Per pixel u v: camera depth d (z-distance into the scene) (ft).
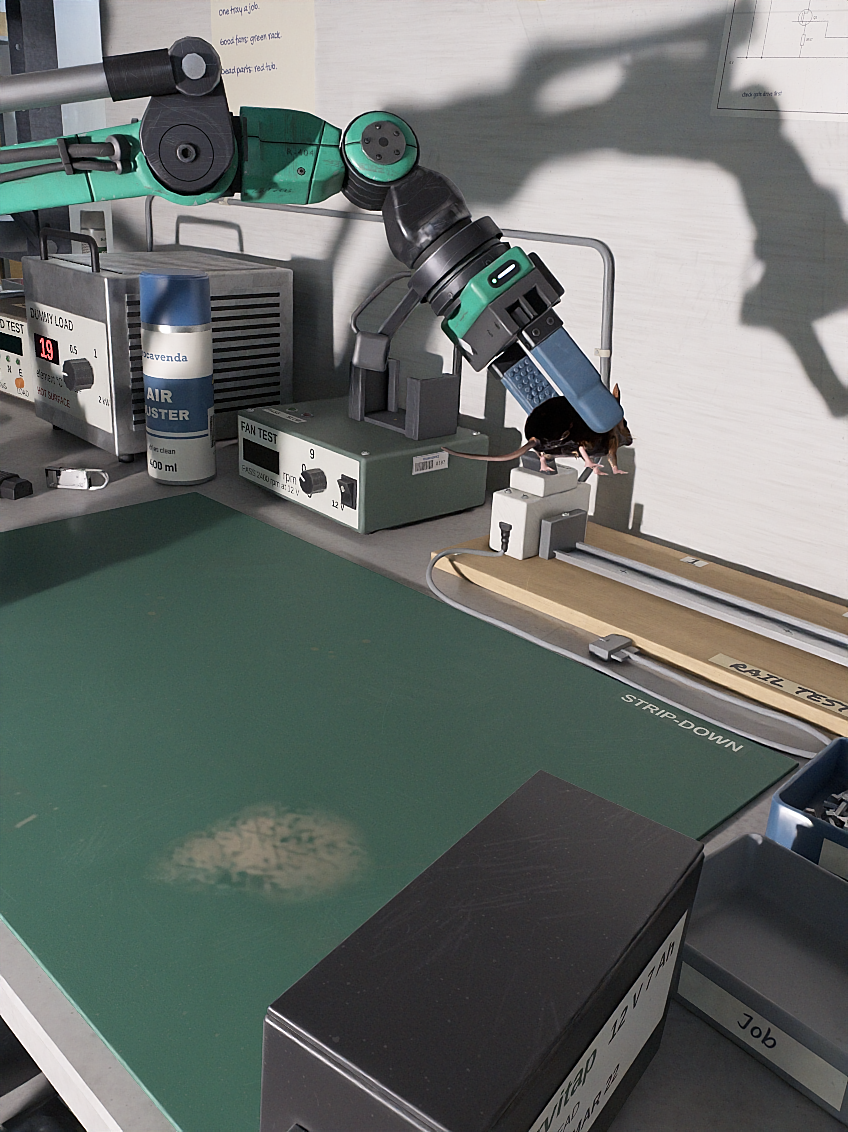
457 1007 0.919
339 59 3.484
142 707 1.991
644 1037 1.184
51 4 4.440
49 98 1.548
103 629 2.300
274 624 2.367
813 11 2.362
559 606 2.483
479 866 1.097
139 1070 1.214
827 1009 1.355
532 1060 0.874
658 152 2.722
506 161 3.082
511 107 3.025
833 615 2.498
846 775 1.857
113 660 2.165
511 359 1.948
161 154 1.644
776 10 2.420
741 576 2.710
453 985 0.942
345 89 3.496
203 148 1.653
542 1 2.870
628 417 2.976
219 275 3.507
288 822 1.674
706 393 2.780
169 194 1.723
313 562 2.734
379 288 1.840
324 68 3.546
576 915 1.041
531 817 1.183
